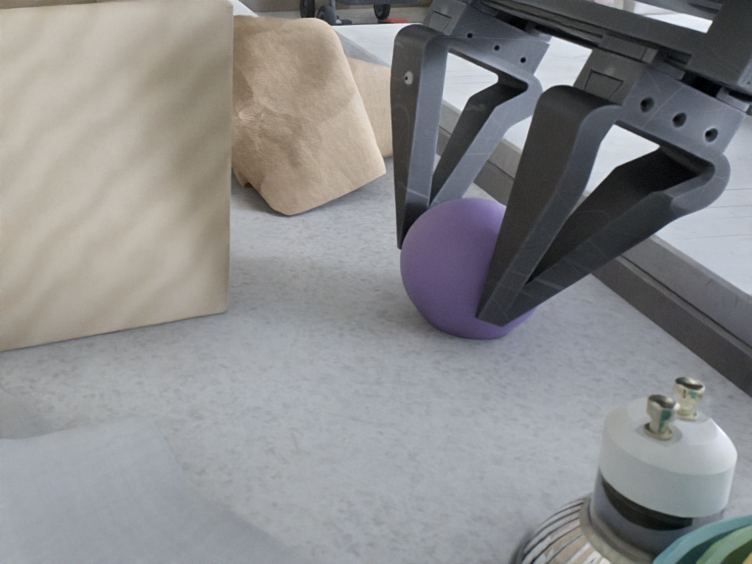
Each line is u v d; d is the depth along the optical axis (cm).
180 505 21.8
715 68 21.4
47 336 29.1
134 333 29.8
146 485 21.8
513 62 31.7
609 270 35.7
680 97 23.6
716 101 23.9
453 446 24.1
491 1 30.3
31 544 19.2
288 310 31.2
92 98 27.3
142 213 28.9
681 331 31.7
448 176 32.0
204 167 29.2
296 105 41.8
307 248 35.9
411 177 31.5
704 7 26.6
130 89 27.6
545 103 24.7
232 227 37.9
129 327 29.9
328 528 21.3
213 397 26.4
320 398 26.3
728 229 33.1
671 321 32.2
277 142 40.9
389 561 20.3
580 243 26.0
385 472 23.2
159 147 28.5
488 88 33.5
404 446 24.2
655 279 33.2
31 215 27.8
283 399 26.2
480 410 25.6
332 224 38.1
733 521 14.5
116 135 27.9
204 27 27.8
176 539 20.7
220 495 22.4
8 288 28.2
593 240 25.8
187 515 21.5
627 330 29.7
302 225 38.0
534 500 22.2
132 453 22.2
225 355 28.5
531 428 24.8
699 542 14.2
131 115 27.9
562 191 24.2
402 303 31.6
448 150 32.7
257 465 23.5
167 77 27.9
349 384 26.9
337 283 33.0
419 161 31.5
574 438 24.4
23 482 19.8
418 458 23.7
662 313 32.6
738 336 28.8
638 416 17.7
